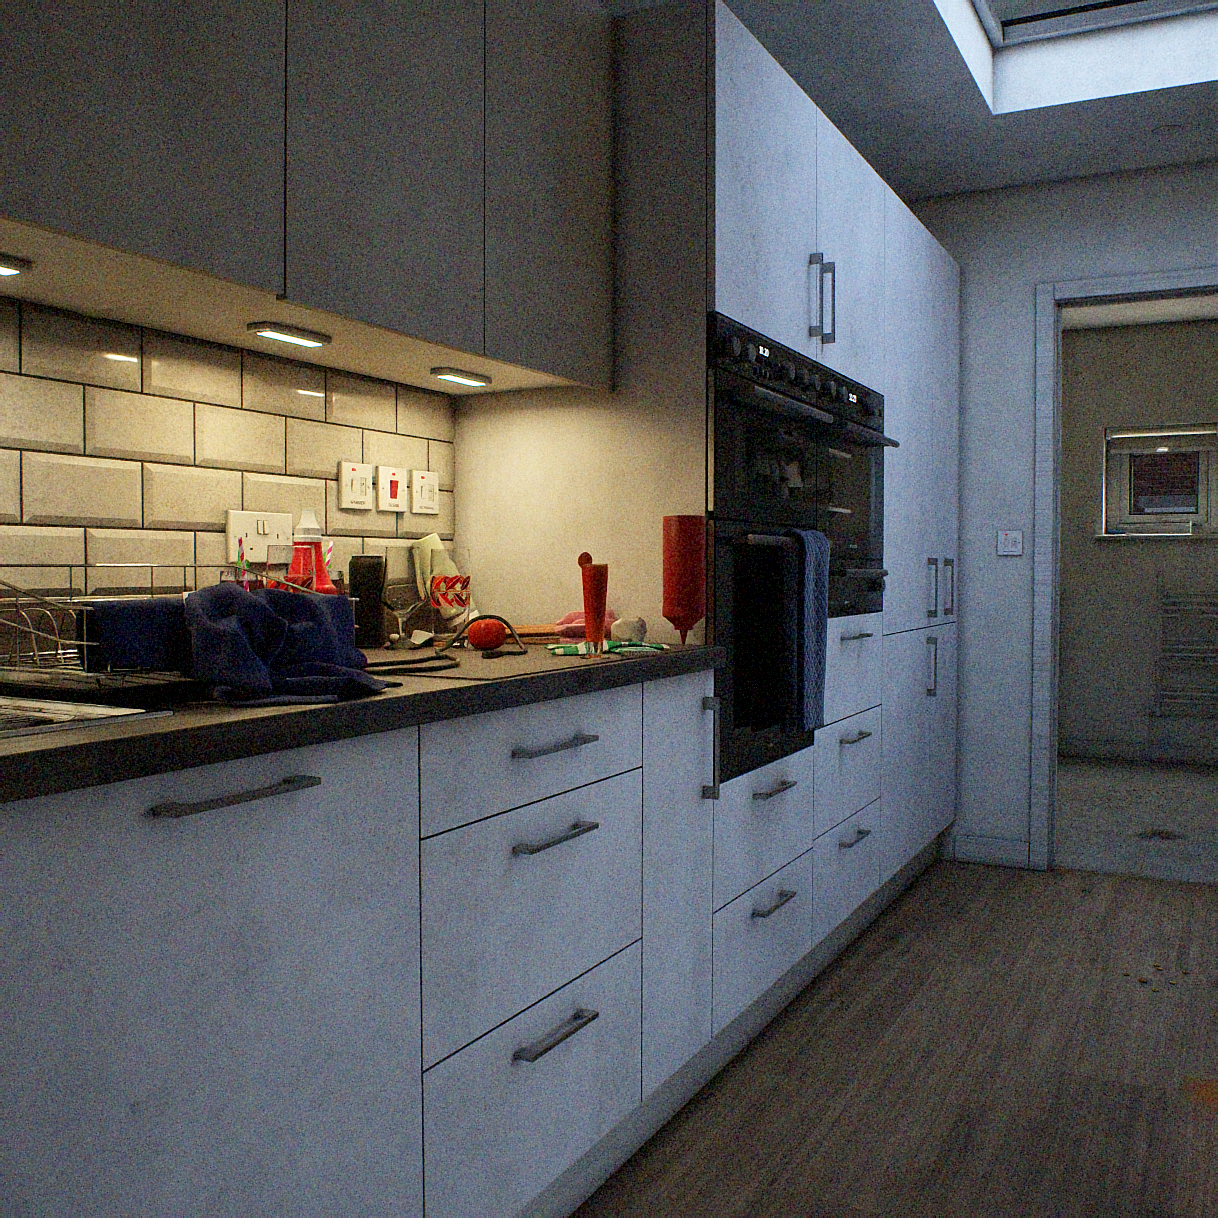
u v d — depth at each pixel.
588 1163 1.923
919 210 4.184
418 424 2.342
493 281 1.894
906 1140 2.121
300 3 1.487
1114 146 3.624
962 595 4.155
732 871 2.292
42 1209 0.948
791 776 2.592
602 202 2.215
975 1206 1.892
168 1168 1.066
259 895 1.167
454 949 1.467
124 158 1.254
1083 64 3.262
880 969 3.049
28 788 0.911
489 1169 1.544
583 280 2.156
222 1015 1.125
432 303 1.751
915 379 3.549
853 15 2.777
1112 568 6.404
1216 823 4.774
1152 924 3.414
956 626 4.140
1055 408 3.987
